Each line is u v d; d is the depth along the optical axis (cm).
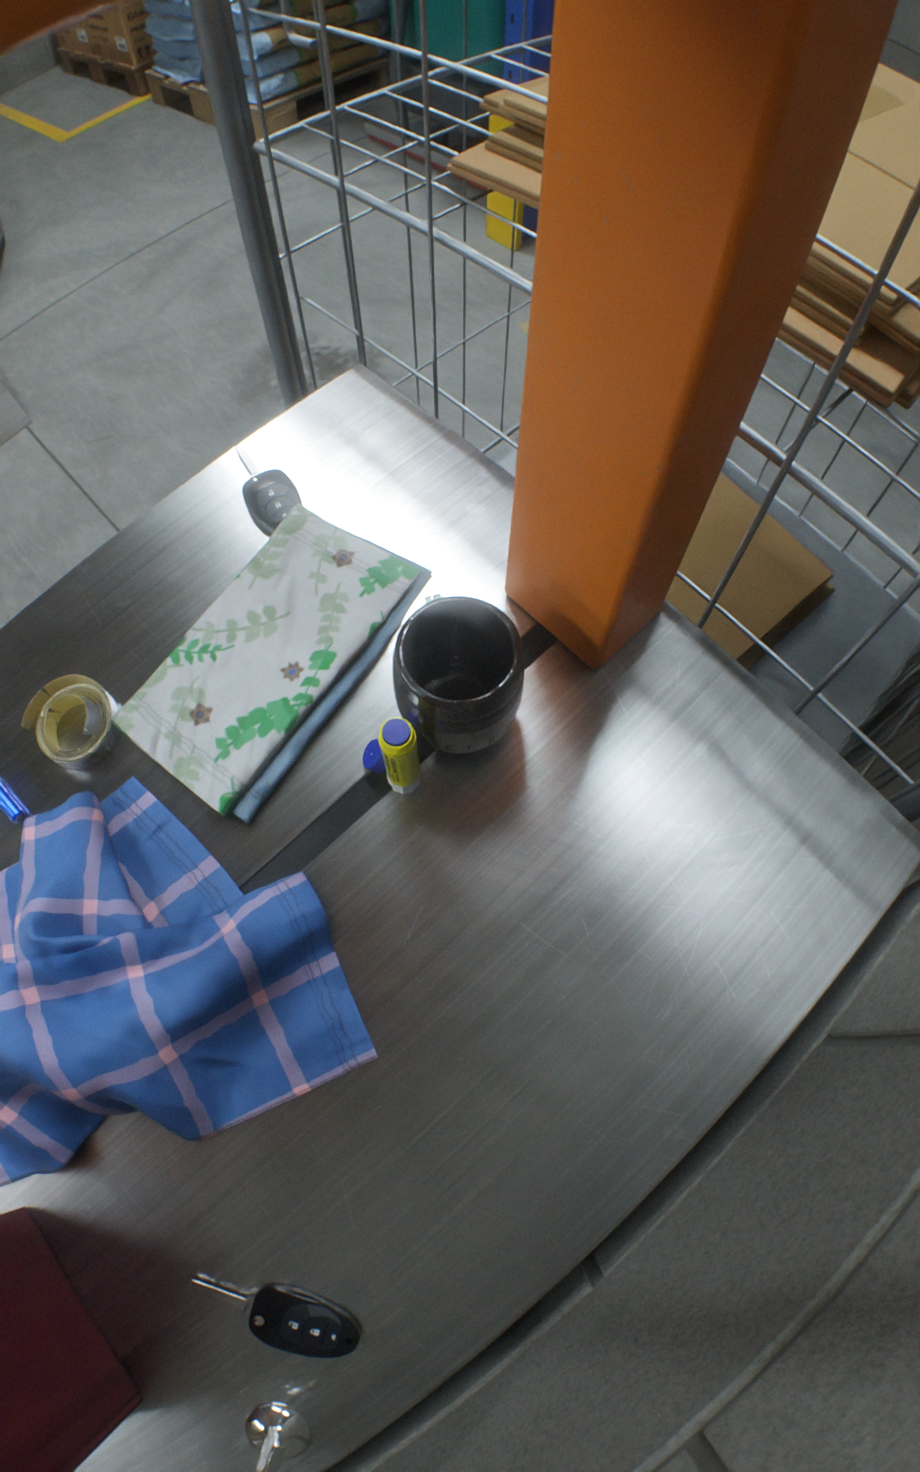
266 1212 41.0
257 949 43.3
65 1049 38.7
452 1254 40.1
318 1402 36.7
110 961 41.9
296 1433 35.4
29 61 247.1
